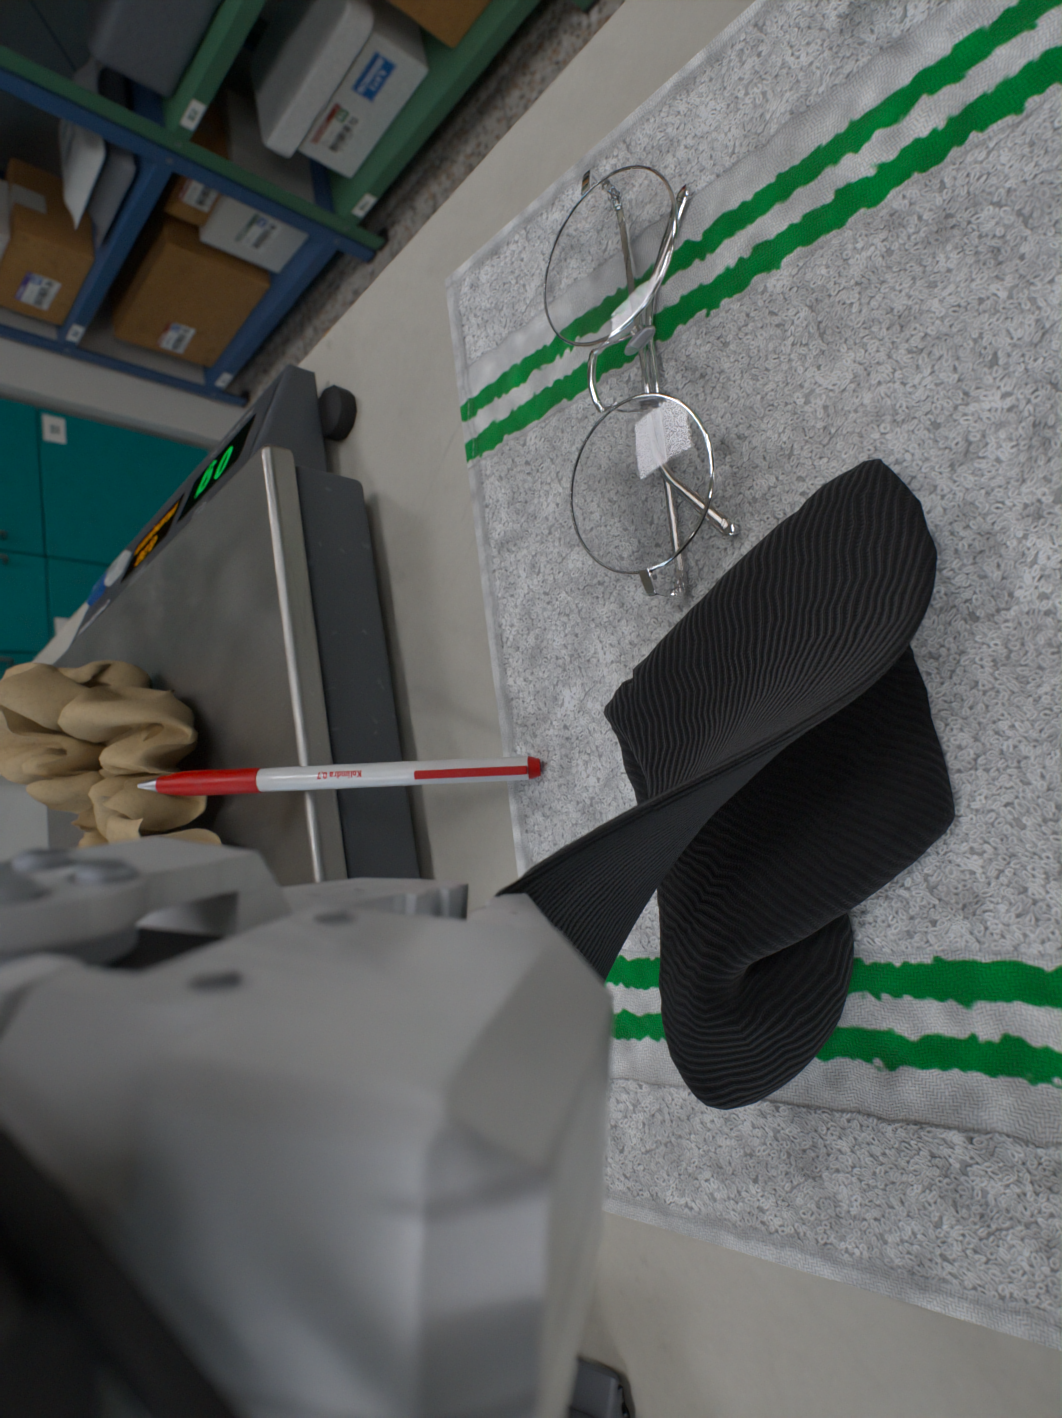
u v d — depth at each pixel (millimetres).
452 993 65
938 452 199
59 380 2112
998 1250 186
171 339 2206
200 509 395
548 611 290
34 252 1857
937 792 189
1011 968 185
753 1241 229
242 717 337
